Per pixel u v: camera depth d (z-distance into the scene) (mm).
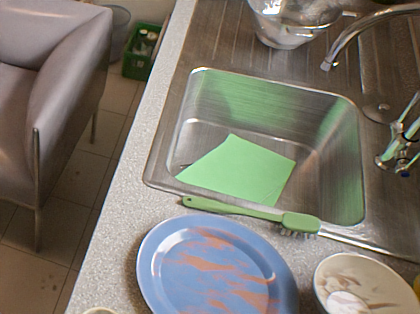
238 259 863
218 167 1203
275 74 1215
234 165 1206
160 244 880
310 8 1303
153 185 990
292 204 1143
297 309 781
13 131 1714
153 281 832
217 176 1185
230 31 1348
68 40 1702
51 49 1846
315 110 1192
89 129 2359
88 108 1863
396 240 878
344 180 1051
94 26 1707
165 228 899
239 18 1384
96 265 879
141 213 950
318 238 892
